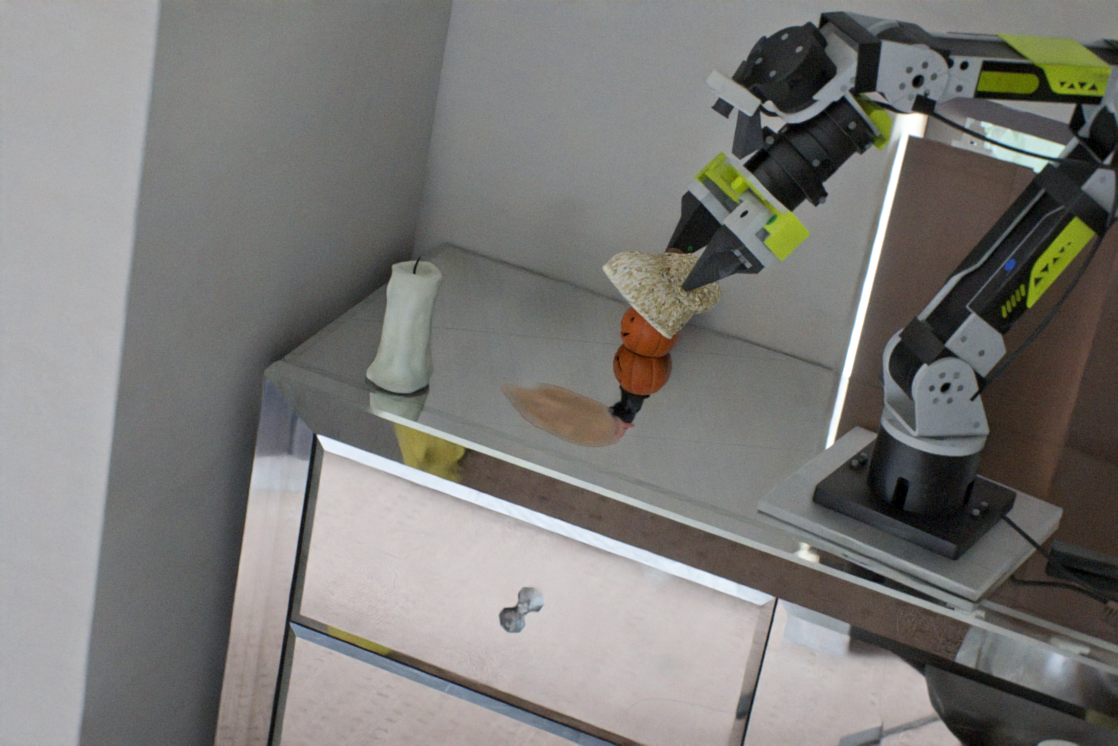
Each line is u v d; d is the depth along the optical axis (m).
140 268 2.237
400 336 2.448
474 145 2.760
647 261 2.189
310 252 2.571
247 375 2.522
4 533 2.369
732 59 2.619
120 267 2.222
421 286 2.430
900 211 2.662
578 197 2.736
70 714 2.413
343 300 2.691
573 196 2.737
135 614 2.453
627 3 2.641
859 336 2.724
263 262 2.473
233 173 2.350
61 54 2.172
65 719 2.418
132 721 2.525
